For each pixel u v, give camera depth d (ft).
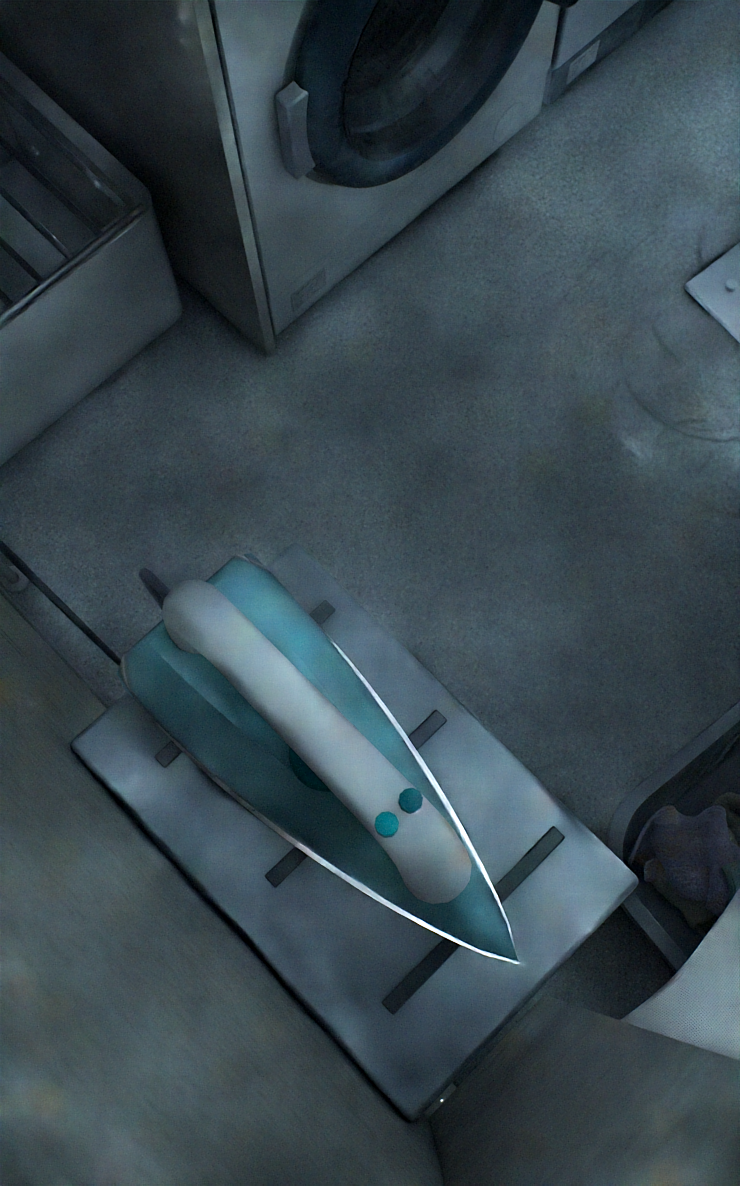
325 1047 1.950
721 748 4.633
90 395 5.671
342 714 2.015
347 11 3.994
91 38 4.445
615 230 5.937
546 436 5.605
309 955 2.148
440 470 5.554
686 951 4.904
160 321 5.656
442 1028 2.111
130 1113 0.762
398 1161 1.615
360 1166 1.330
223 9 3.717
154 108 4.468
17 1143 0.571
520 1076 2.003
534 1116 1.662
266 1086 1.234
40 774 1.665
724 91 6.183
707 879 4.676
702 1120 1.074
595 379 5.693
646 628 5.326
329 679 2.046
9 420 5.315
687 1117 1.116
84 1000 0.889
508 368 5.711
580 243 5.915
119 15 4.078
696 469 5.554
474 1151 1.809
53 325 5.026
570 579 5.395
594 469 5.555
